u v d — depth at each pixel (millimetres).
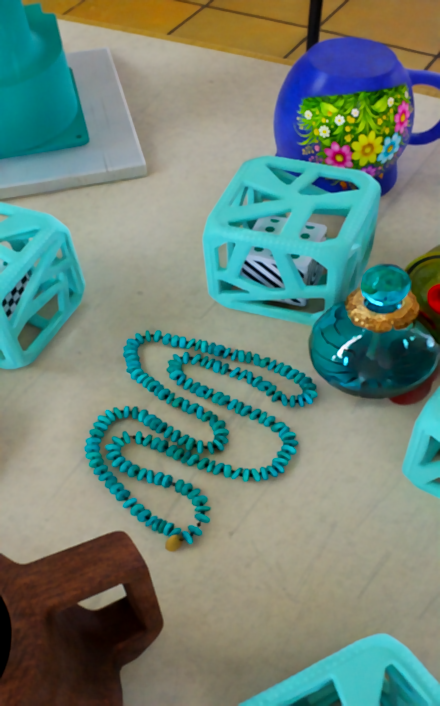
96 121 740
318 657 454
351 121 603
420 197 680
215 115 763
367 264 636
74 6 2308
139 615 373
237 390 570
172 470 533
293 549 495
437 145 721
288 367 570
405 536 497
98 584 316
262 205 556
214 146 734
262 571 488
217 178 707
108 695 371
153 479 528
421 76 629
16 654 297
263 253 575
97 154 711
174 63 820
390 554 490
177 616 473
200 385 569
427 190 685
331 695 432
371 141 617
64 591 313
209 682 448
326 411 555
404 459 499
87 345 601
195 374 580
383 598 473
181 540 496
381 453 533
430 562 485
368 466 528
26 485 531
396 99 603
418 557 488
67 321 616
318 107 603
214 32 2183
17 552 503
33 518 517
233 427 551
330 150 623
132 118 766
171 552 498
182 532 498
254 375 577
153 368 585
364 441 539
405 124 624
